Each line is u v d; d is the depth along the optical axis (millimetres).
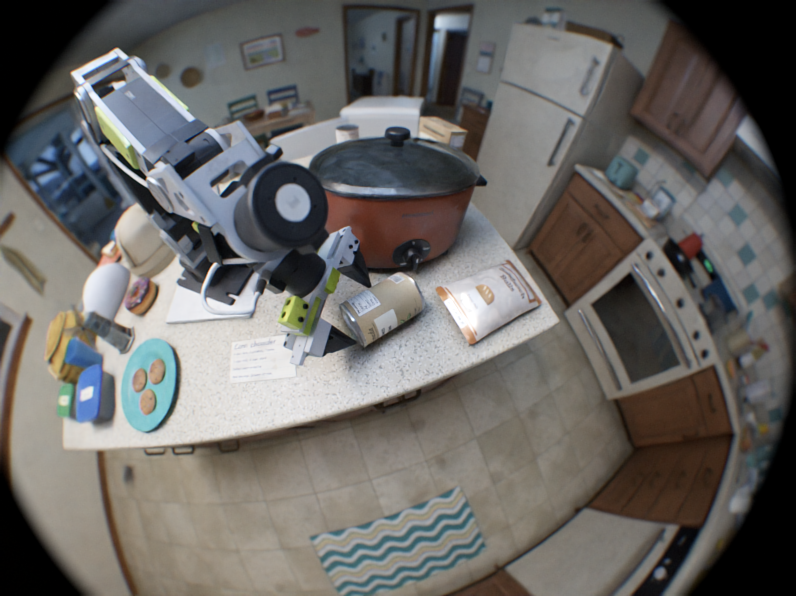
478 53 1470
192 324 370
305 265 228
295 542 759
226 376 328
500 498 895
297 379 335
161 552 504
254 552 687
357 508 888
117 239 317
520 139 1137
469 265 454
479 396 1185
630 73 346
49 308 534
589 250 1091
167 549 535
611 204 840
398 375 344
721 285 372
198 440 270
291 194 130
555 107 774
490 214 1768
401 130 286
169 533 607
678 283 533
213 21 893
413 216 318
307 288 241
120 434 236
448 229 374
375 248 371
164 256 423
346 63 2210
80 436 195
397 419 1125
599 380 1141
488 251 477
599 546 393
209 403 302
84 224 1968
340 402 321
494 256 470
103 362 301
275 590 570
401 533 819
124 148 86
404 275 344
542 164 1077
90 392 219
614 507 546
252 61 1694
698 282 569
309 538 781
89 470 520
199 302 383
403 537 807
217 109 2085
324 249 277
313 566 693
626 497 541
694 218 528
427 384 345
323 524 830
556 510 810
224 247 175
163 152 104
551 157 947
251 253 158
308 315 238
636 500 467
